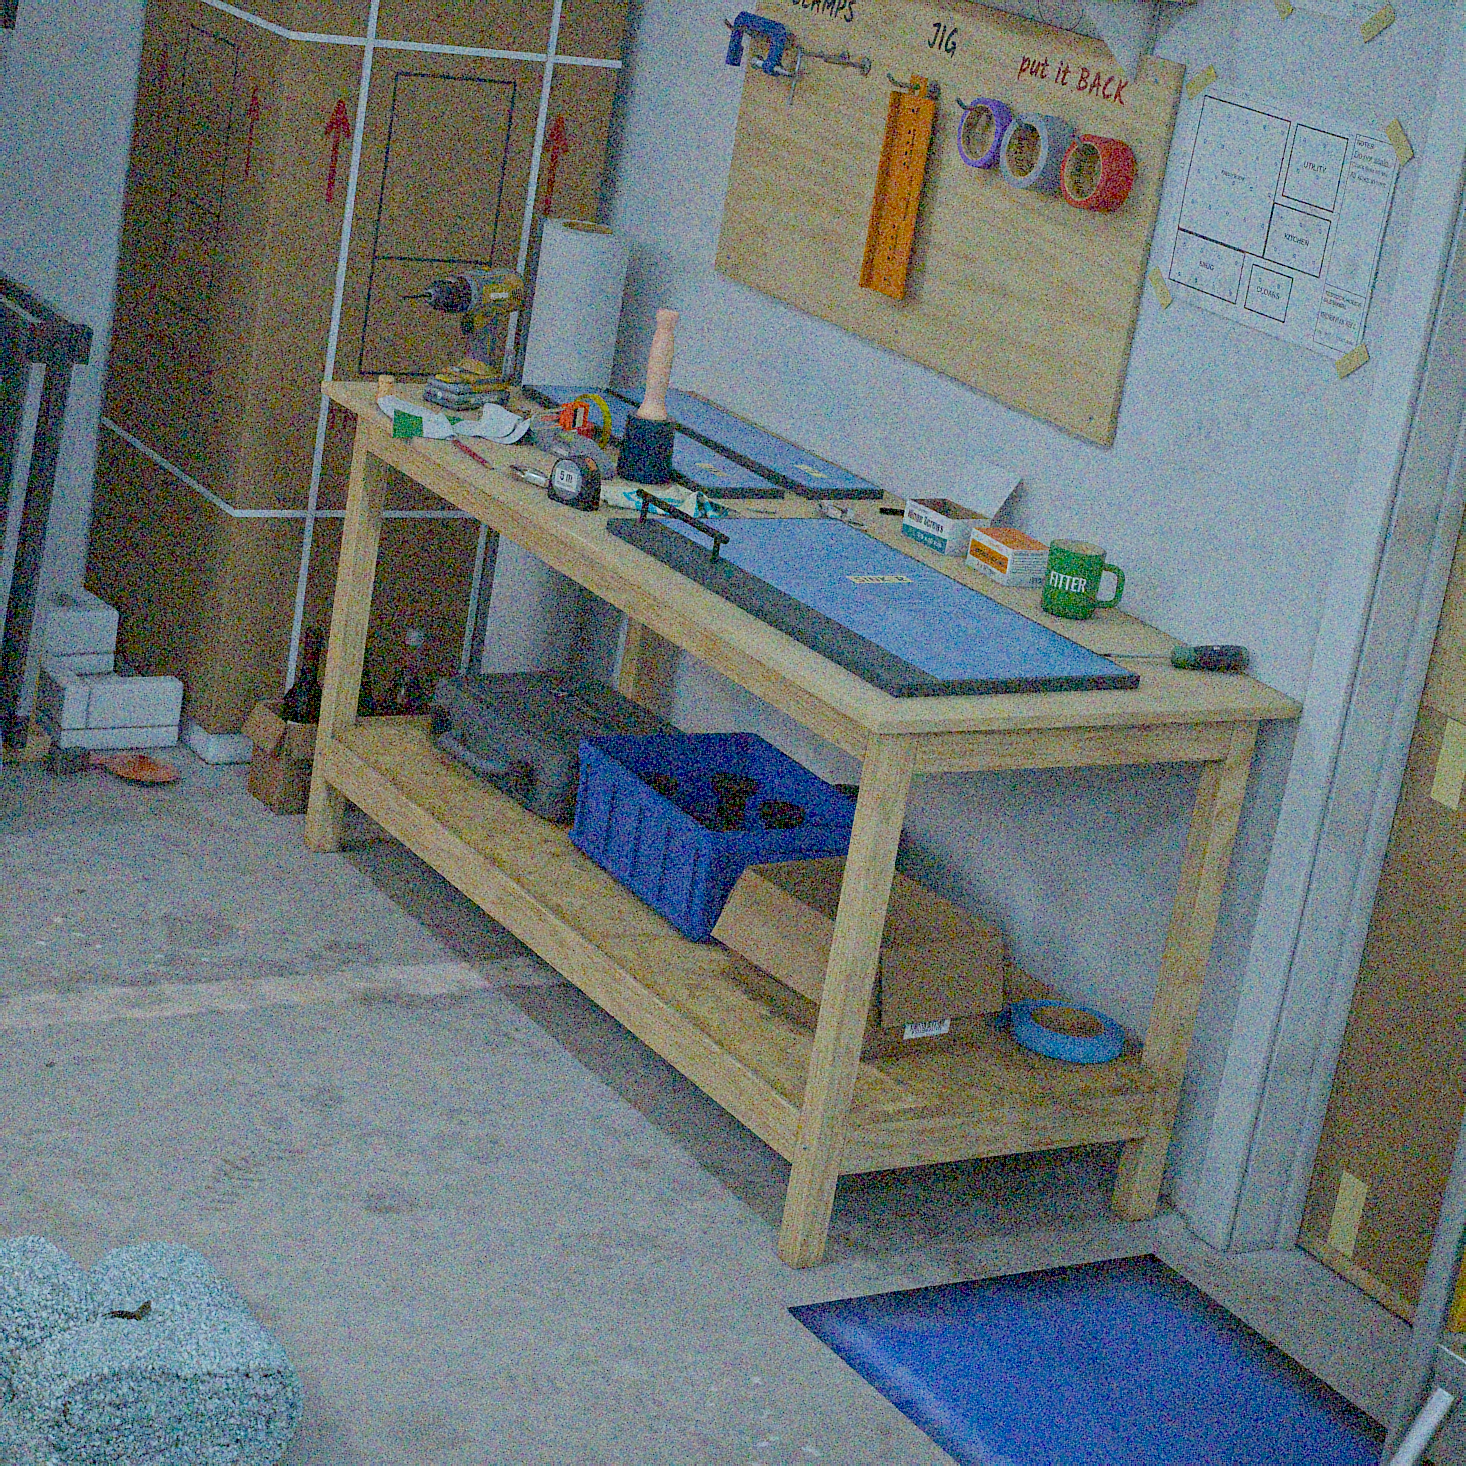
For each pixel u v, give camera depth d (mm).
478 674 5529
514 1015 5060
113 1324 3623
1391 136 4343
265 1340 3682
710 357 5718
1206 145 4642
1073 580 4705
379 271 5728
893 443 5283
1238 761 4527
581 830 5130
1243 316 4588
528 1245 4356
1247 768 4540
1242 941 4634
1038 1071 4607
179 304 5903
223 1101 4615
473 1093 4772
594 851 5079
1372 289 4386
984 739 4276
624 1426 3957
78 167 6053
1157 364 4748
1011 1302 4416
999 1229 4629
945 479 5172
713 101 5687
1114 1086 4609
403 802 5292
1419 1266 4515
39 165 6013
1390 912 4541
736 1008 4646
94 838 5470
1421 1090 4502
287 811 5715
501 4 5681
